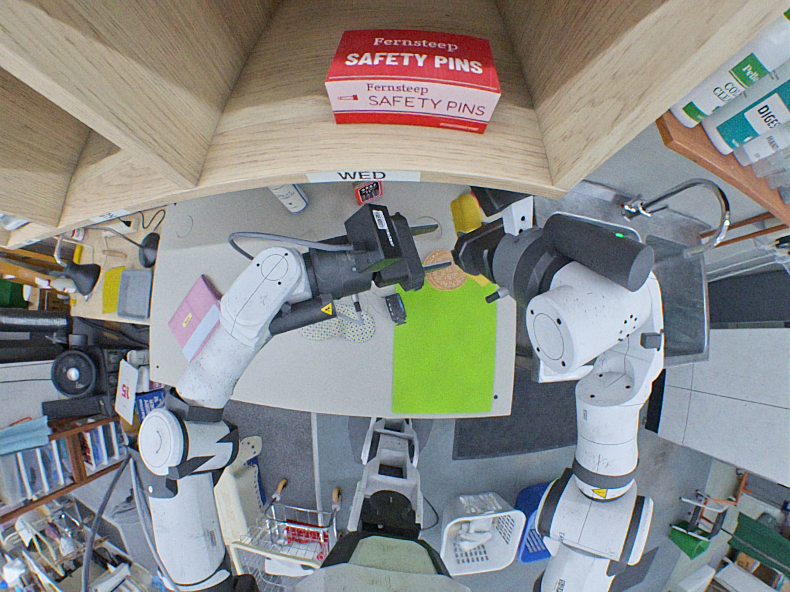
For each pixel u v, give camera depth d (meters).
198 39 0.104
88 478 0.817
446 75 0.118
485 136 0.159
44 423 0.529
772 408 0.497
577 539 0.174
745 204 0.393
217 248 0.661
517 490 1.439
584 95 0.101
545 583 0.185
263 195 0.672
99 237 0.755
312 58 0.167
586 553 0.171
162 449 0.188
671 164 0.403
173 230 0.667
